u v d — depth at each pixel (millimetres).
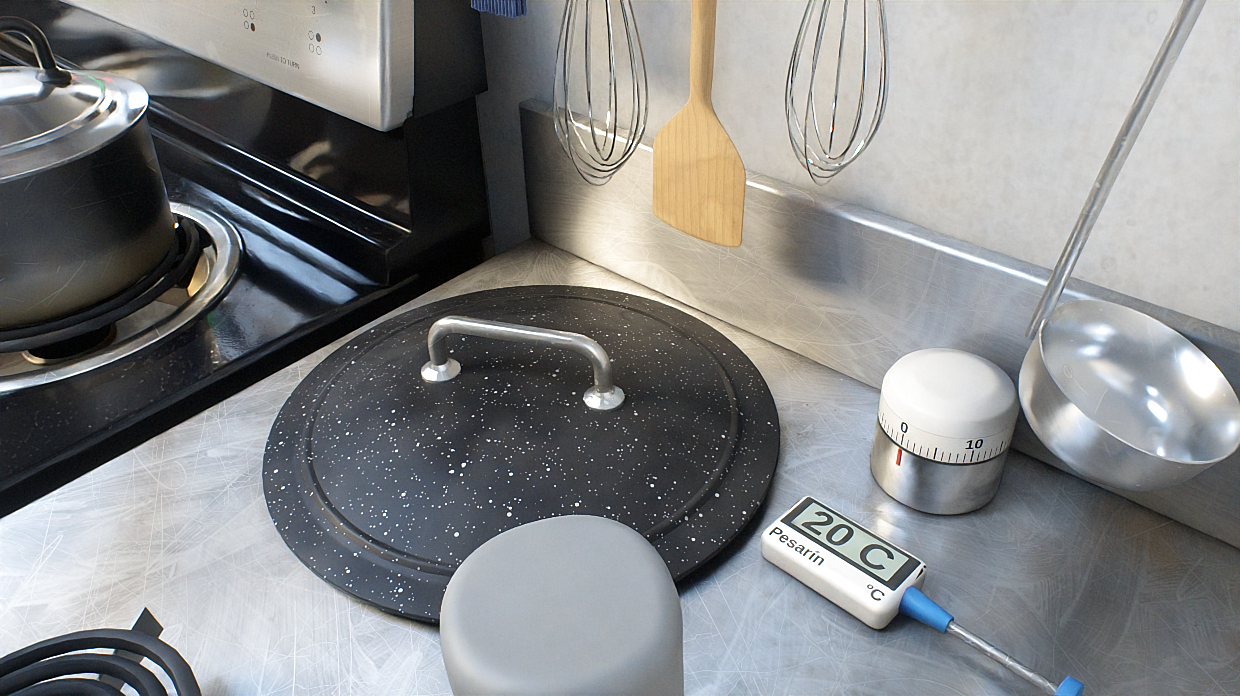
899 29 465
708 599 434
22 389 568
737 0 518
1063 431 379
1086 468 380
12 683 366
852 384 556
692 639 417
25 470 516
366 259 660
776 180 545
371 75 597
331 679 405
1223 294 421
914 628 419
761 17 513
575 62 620
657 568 264
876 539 437
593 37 600
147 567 457
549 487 454
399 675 406
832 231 522
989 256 473
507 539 273
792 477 496
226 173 752
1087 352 432
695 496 463
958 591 434
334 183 694
